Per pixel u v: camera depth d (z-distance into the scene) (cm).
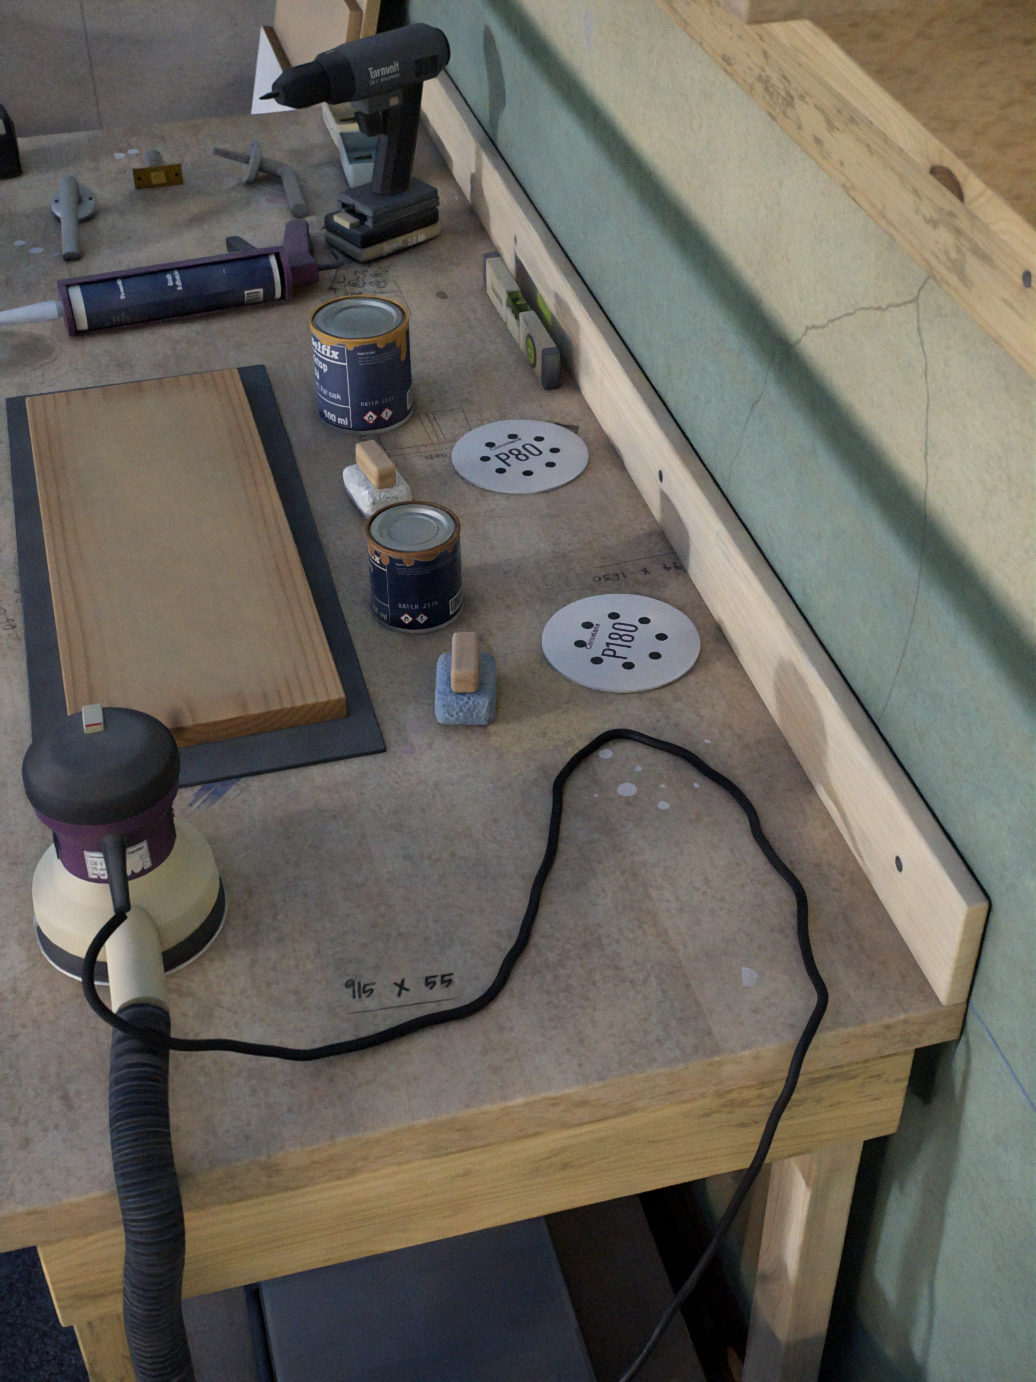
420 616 138.8
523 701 133.1
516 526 151.7
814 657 122.7
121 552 144.6
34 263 192.1
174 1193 97.7
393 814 123.6
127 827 105.7
